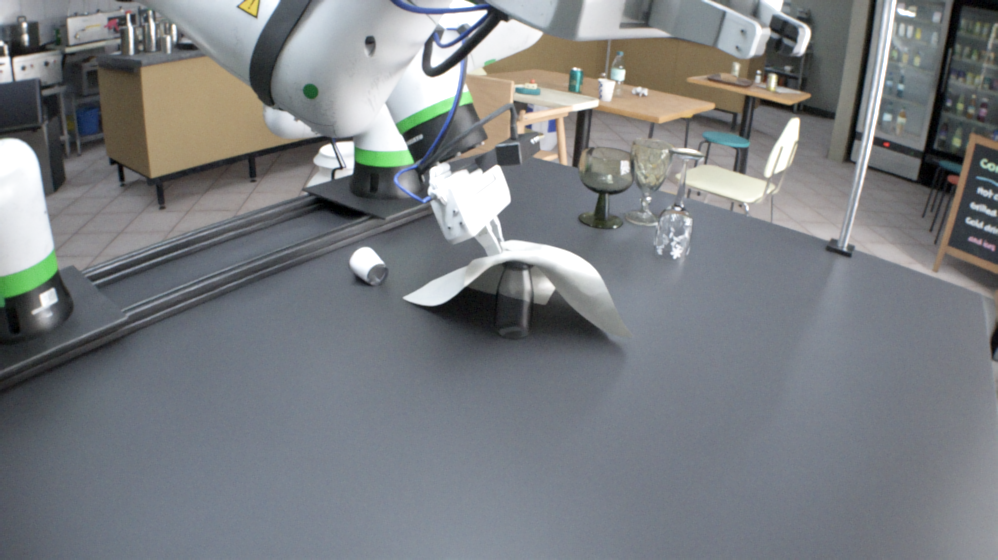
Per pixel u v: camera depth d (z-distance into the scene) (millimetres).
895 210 4241
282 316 882
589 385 778
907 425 709
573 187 1489
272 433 658
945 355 871
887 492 601
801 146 5893
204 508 548
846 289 1075
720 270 1113
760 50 256
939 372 825
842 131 5353
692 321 937
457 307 937
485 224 786
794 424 716
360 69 405
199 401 693
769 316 965
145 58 2906
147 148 3095
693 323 932
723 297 1016
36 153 3393
